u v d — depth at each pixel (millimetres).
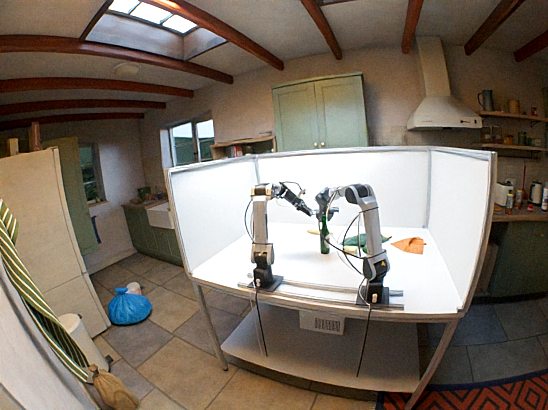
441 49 1330
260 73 2355
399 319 690
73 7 568
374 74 1860
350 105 1769
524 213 1081
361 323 1389
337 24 1393
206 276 1092
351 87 1723
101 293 2193
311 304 822
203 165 1222
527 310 1003
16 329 316
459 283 675
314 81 1836
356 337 1267
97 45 999
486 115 1350
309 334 1370
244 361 1391
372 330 1297
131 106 2556
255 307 1728
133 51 1283
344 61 1946
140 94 2424
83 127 2538
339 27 1441
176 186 1068
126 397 814
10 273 399
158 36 1442
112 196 3115
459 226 750
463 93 1509
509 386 536
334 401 984
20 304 542
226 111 2664
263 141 2518
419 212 1355
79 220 1883
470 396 657
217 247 1363
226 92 2599
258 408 988
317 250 1282
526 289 1079
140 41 1296
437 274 831
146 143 3512
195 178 1192
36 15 433
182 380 1179
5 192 826
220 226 1394
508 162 1417
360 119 1757
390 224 1464
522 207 1198
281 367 1112
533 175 1276
